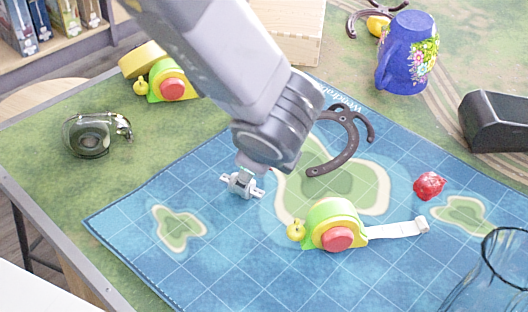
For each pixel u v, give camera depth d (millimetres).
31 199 768
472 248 736
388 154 852
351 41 1069
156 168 819
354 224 693
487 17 1148
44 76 2393
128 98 927
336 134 881
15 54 2279
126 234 729
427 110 934
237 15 345
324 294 680
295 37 969
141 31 2658
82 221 739
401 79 936
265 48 373
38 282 655
